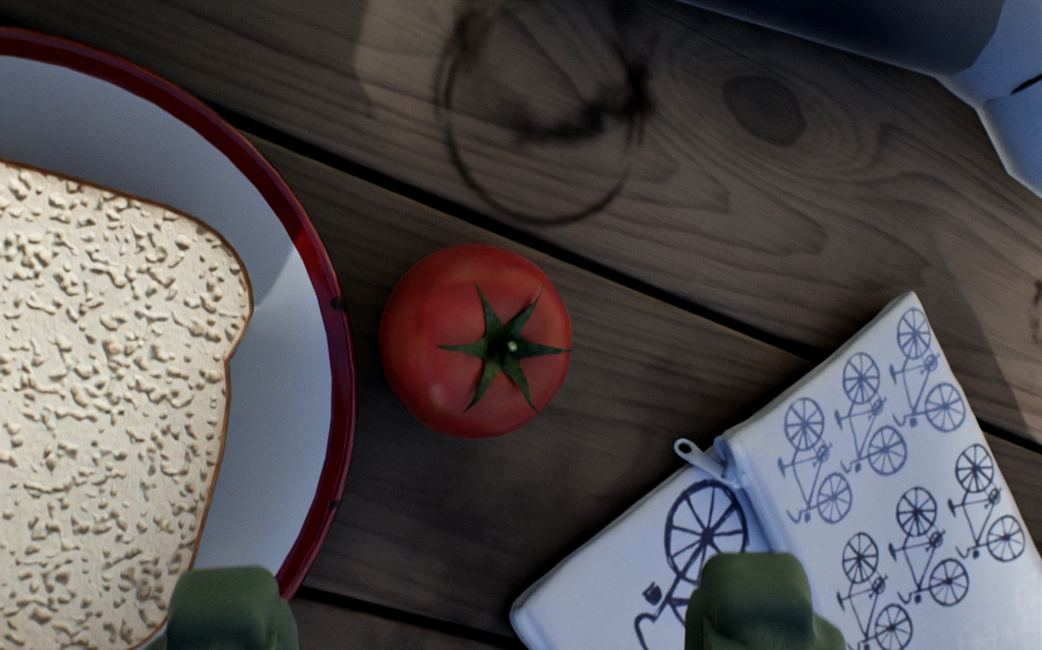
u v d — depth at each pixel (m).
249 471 0.330
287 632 0.168
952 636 0.432
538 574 0.379
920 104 0.436
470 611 0.370
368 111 0.350
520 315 0.320
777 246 0.412
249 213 0.321
